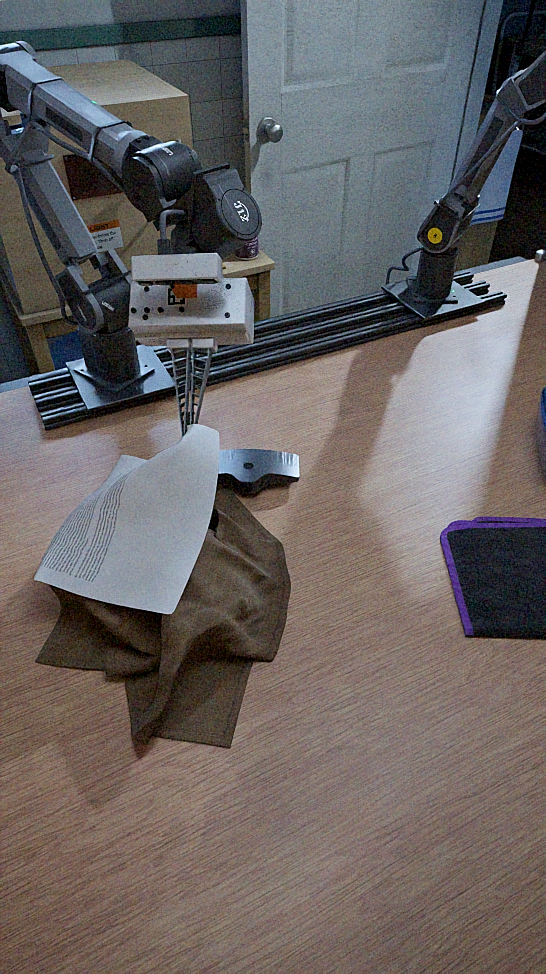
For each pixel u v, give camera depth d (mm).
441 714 625
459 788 575
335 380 1037
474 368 1065
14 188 1473
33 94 736
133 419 960
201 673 650
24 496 840
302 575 748
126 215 1629
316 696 638
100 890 516
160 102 1505
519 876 525
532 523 798
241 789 573
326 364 1071
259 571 715
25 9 1675
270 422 957
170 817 556
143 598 645
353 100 2052
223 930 497
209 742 602
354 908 508
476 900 513
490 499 841
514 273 1319
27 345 2173
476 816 558
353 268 2473
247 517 813
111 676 642
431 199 2476
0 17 1661
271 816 557
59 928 498
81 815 557
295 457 866
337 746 601
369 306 1200
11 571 750
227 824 552
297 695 638
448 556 764
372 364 1072
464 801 567
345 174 2209
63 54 1771
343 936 495
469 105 2349
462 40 2135
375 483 862
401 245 2538
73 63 1794
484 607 707
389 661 667
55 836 544
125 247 1678
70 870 526
